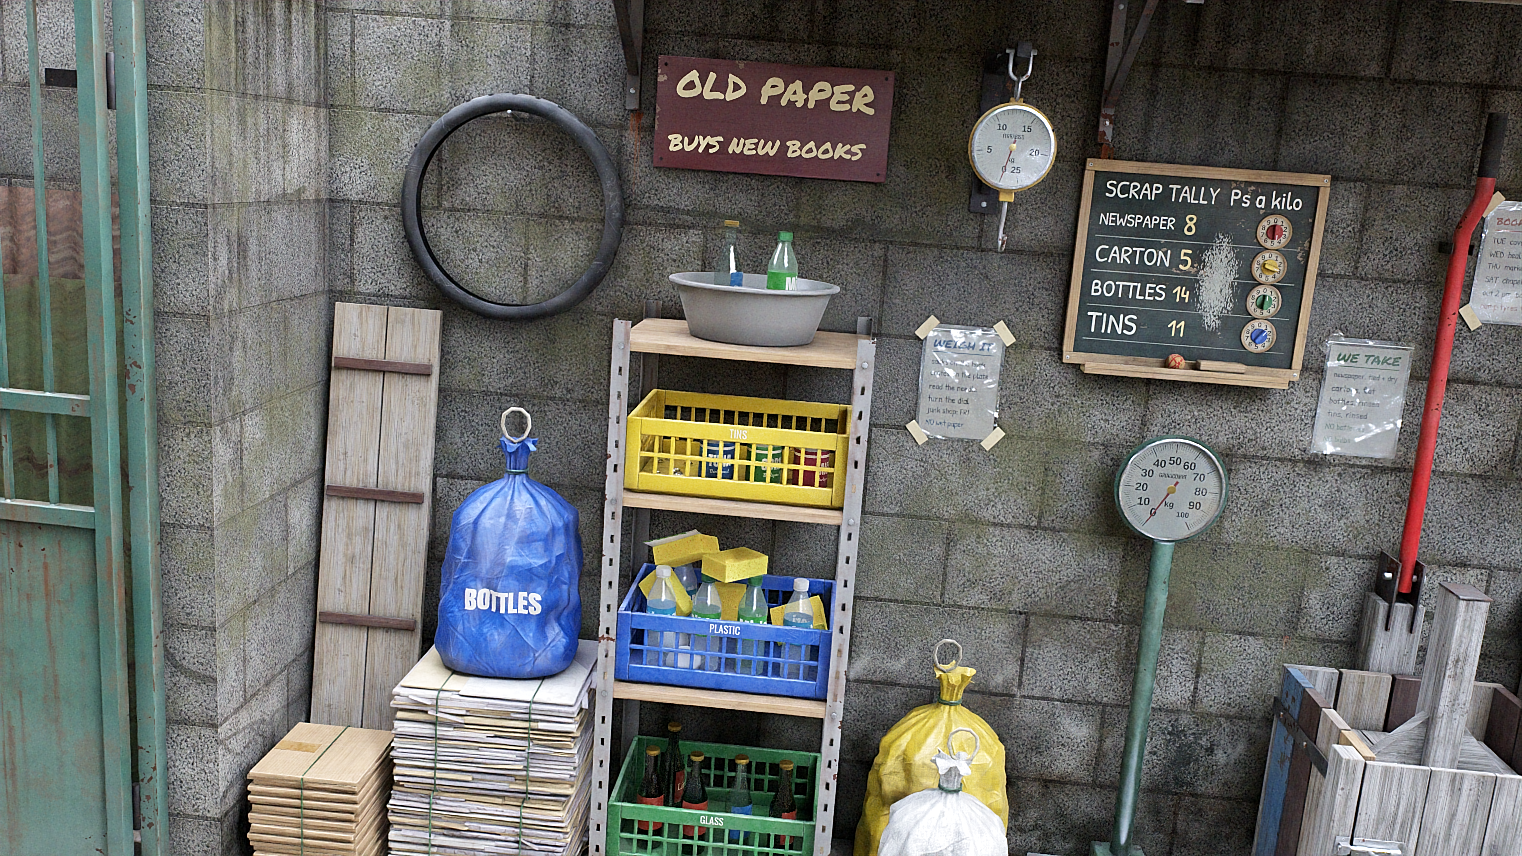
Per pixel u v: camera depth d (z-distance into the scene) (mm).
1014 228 2781
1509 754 2708
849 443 2492
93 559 2439
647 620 2635
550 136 2816
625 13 2542
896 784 2803
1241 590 2908
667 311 2876
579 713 2688
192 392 2421
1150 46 2684
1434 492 2830
